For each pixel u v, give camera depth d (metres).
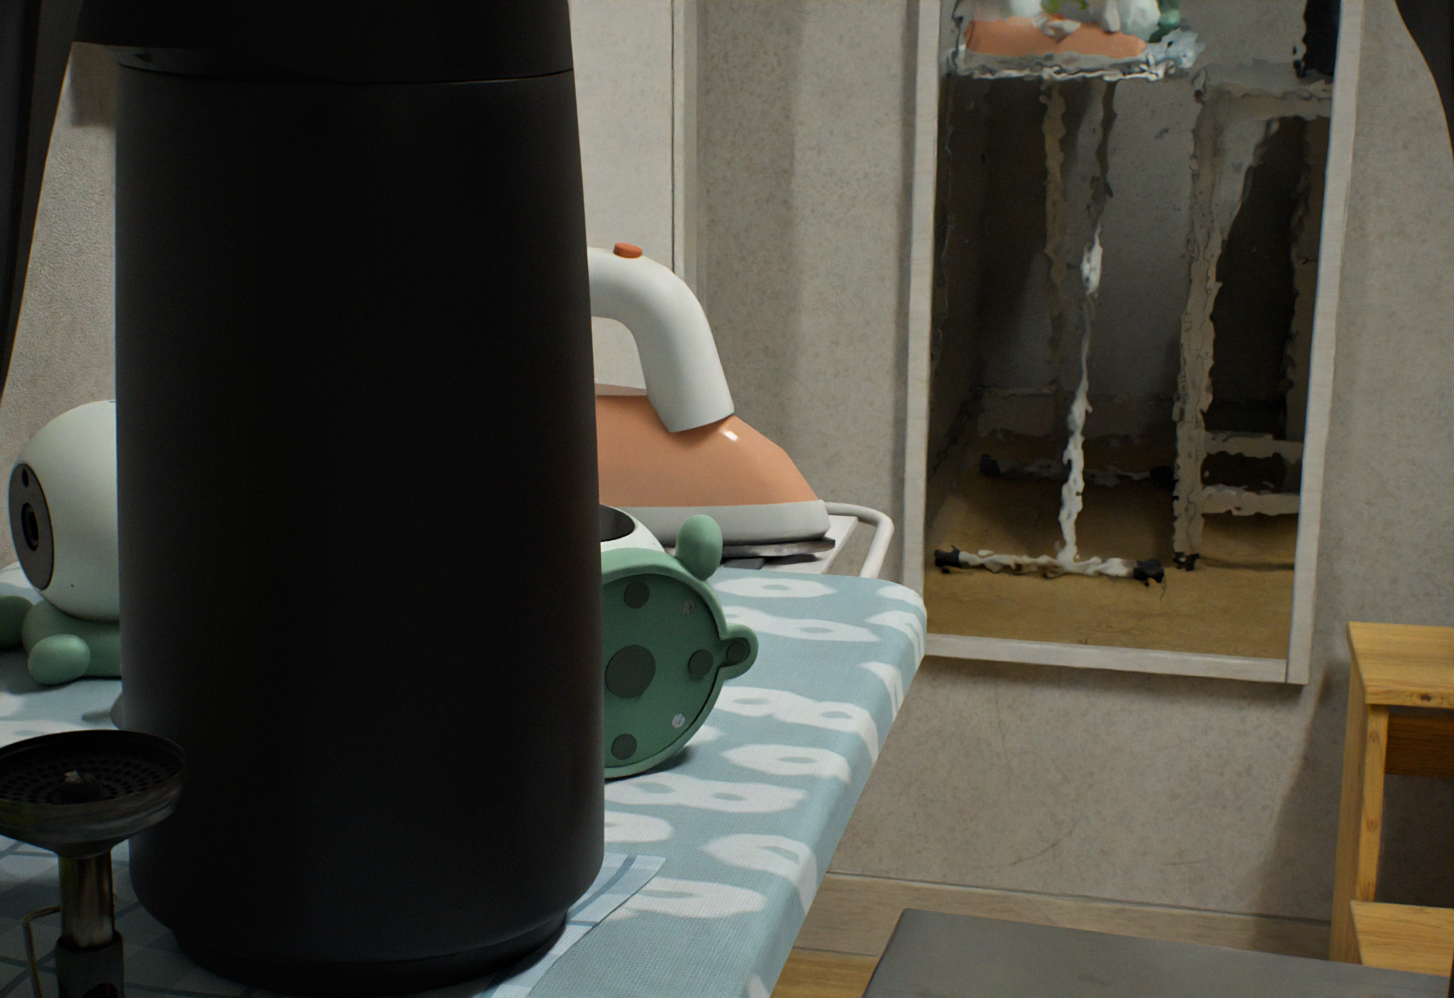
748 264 2.467
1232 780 2.500
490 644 0.591
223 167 0.556
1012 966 0.773
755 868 0.698
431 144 0.557
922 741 2.566
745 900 0.676
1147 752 2.513
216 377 0.568
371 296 0.559
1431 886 2.484
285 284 0.558
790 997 2.538
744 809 0.741
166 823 0.608
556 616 0.607
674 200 2.316
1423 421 2.358
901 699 0.902
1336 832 2.491
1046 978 0.765
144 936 0.653
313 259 0.556
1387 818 2.474
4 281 0.198
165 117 0.563
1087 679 2.506
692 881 0.689
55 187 1.132
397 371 0.564
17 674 0.864
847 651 0.891
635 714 0.759
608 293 1.054
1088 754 2.528
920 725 2.562
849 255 2.441
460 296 0.567
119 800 0.513
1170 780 2.515
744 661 0.774
